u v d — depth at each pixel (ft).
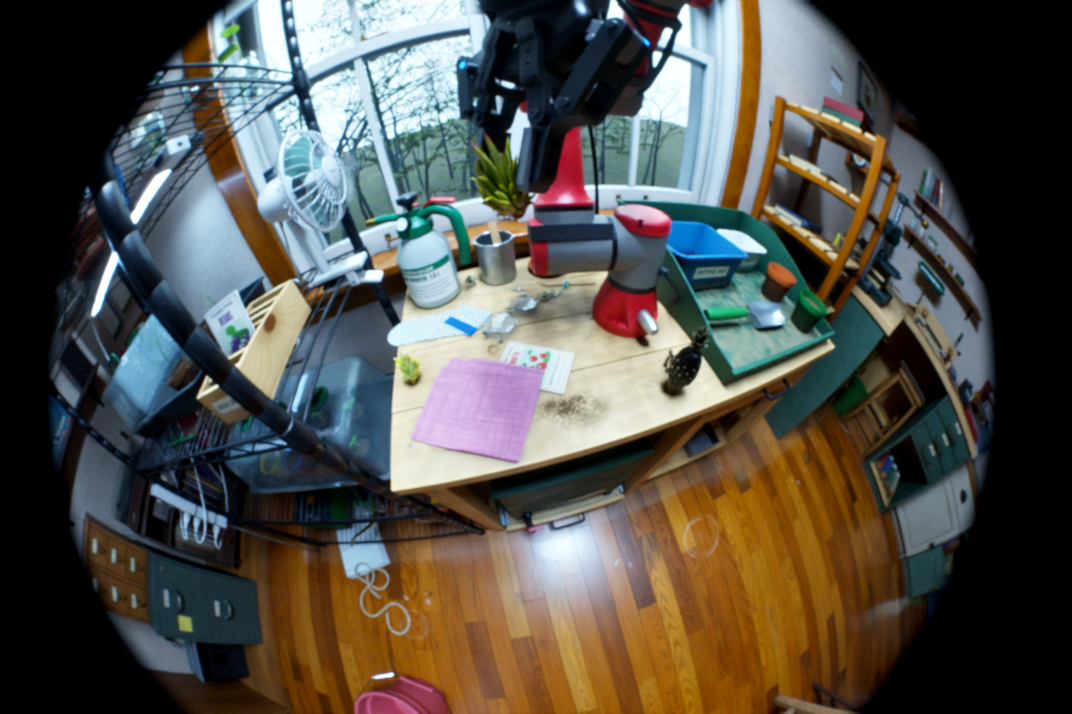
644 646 2.038
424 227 1.404
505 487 1.803
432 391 1.367
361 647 2.109
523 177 0.378
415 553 3.054
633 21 0.248
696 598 2.283
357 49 0.615
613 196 2.086
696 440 2.968
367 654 2.053
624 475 2.210
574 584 2.707
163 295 0.204
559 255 1.113
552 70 0.243
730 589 2.214
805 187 1.491
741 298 1.646
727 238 1.745
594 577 2.729
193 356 0.328
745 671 1.294
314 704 1.172
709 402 1.179
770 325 1.354
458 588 2.762
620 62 0.182
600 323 1.532
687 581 2.461
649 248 1.075
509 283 1.902
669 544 2.821
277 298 0.821
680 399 1.211
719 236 1.649
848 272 1.448
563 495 2.203
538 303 1.730
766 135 1.196
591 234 1.051
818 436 3.141
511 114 0.378
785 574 2.022
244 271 1.424
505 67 0.263
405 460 1.155
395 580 2.807
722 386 1.223
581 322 1.587
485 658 2.158
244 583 2.112
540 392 1.316
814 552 2.002
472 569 2.917
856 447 2.682
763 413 2.220
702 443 2.930
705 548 2.670
